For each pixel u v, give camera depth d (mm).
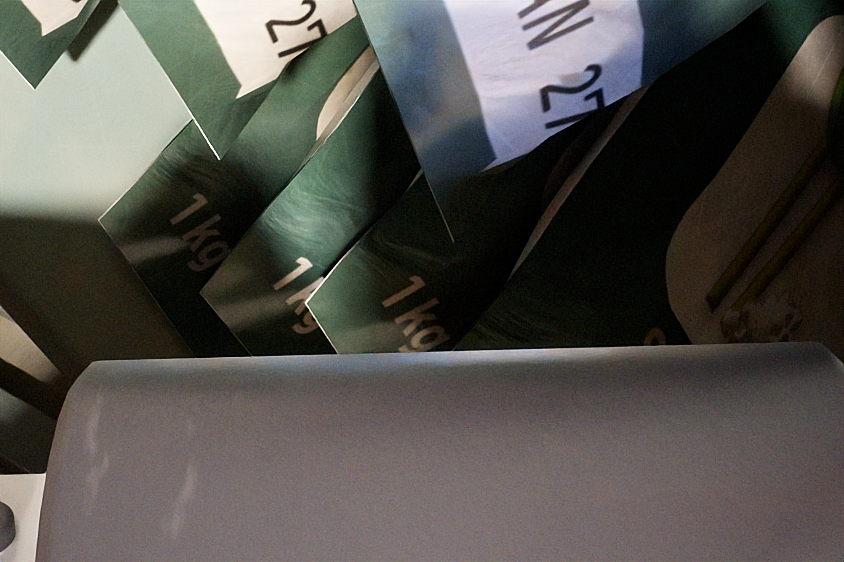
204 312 637
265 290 591
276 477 121
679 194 556
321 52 632
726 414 124
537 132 409
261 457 122
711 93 569
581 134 583
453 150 410
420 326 572
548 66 395
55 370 1018
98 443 124
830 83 592
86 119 614
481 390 127
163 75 631
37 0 526
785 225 593
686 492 119
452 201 423
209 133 482
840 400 125
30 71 544
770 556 116
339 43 633
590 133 586
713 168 559
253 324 597
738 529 117
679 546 117
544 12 385
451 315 573
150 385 130
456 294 571
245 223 623
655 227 552
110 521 119
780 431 122
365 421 125
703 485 119
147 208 609
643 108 568
